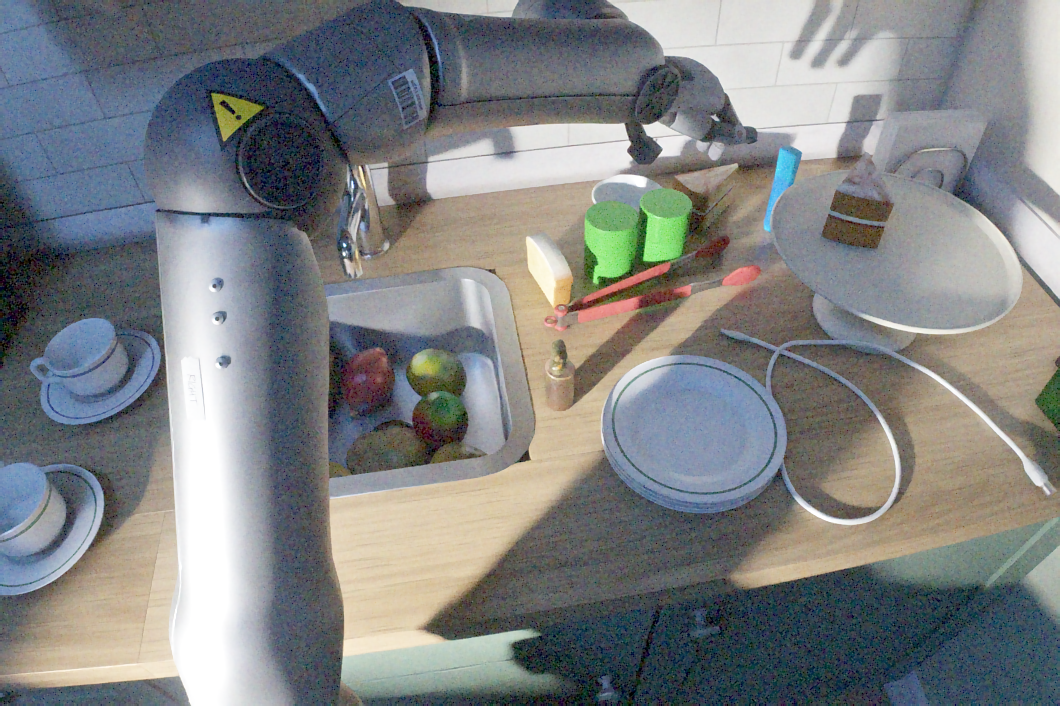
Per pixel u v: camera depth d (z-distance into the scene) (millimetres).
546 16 474
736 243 893
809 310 805
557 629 710
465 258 892
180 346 311
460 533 629
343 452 863
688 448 653
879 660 1117
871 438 678
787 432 688
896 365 742
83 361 767
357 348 927
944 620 1000
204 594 341
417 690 797
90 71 765
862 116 979
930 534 603
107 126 820
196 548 337
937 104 986
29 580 587
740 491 604
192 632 345
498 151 943
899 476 640
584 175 987
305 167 300
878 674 1195
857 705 1316
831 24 864
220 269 297
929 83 949
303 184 302
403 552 618
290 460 336
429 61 342
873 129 994
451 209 966
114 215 913
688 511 613
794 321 793
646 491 622
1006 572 862
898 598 868
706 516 629
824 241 721
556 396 701
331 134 312
